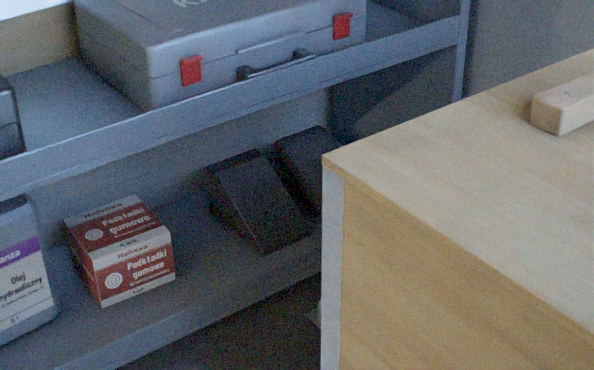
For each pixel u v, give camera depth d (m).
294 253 1.537
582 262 0.621
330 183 0.774
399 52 1.380
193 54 1.179
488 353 0.661
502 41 1.458
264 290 1.435
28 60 1.379
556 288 0.595
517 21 1.412
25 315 1.318
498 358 0.652
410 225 0.693
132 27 1.198
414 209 0.688
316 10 1.286
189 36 1.164
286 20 1.258
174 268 1.501
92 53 1.324
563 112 0.776
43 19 1.363
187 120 1.167
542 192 0.708
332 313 0.857
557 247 0.638
